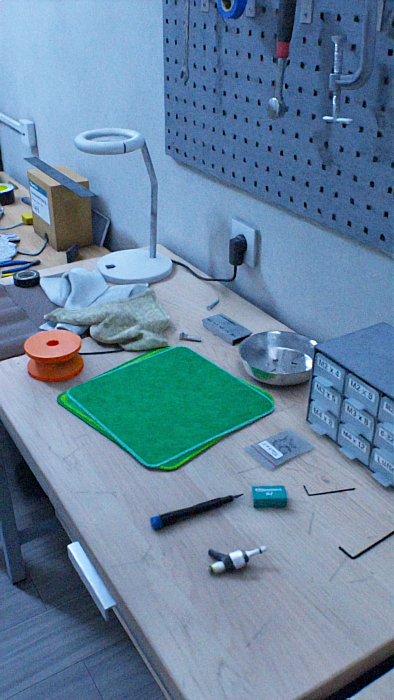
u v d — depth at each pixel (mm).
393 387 899
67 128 2104
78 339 1191
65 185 1897
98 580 901
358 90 1018
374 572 803
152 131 1639
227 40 1261
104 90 1806
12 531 1803
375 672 840
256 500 889
